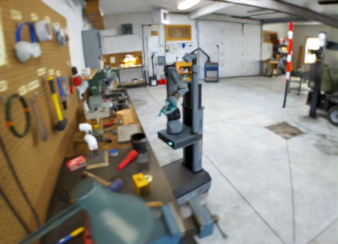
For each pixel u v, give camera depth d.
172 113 1.643
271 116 4.009
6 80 0.526
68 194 0.769
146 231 0.289
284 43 8.673
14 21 0.566
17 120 0.587
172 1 5.333
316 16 3.889
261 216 1.611
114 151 1.168
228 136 3.244
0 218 0.365
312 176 2.024
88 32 2.643
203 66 8.299
